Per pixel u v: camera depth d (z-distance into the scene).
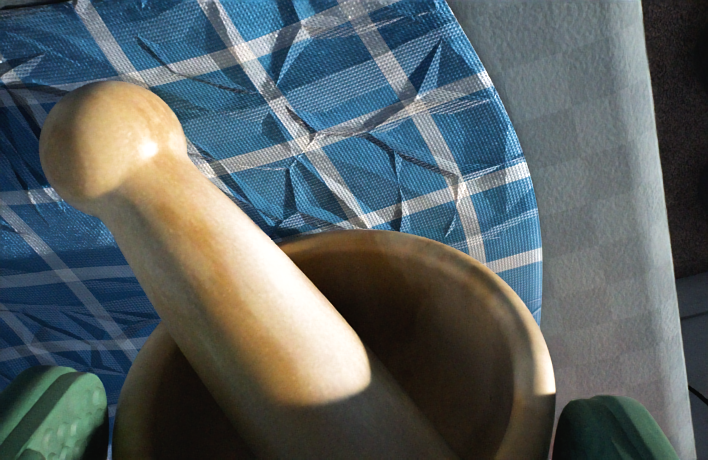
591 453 0.097
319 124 0.137
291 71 0.131
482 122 0.136
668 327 0.168
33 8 0.124
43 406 0.090
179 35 0.127
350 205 0.147
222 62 0.130
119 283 0.159
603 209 0.148
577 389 0.177
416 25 0.125
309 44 0.128
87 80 0.132
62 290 0.159
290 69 0.131
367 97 0.134
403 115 0.135
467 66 0.129
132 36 0.127
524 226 0.149
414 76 0.131
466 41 0.126
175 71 0.131
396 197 0.146
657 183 0.147
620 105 0.135
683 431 0.189
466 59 0.128
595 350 0.170
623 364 0.172
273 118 0.137
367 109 0.135
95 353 0.171
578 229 0.151
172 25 0.126
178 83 0.133
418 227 0.150
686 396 0.183
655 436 0.092
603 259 0.155
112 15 0.125
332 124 0.137
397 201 0.147
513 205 0.146
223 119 0.137
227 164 0.142
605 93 0.133
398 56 0.129
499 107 0.134
